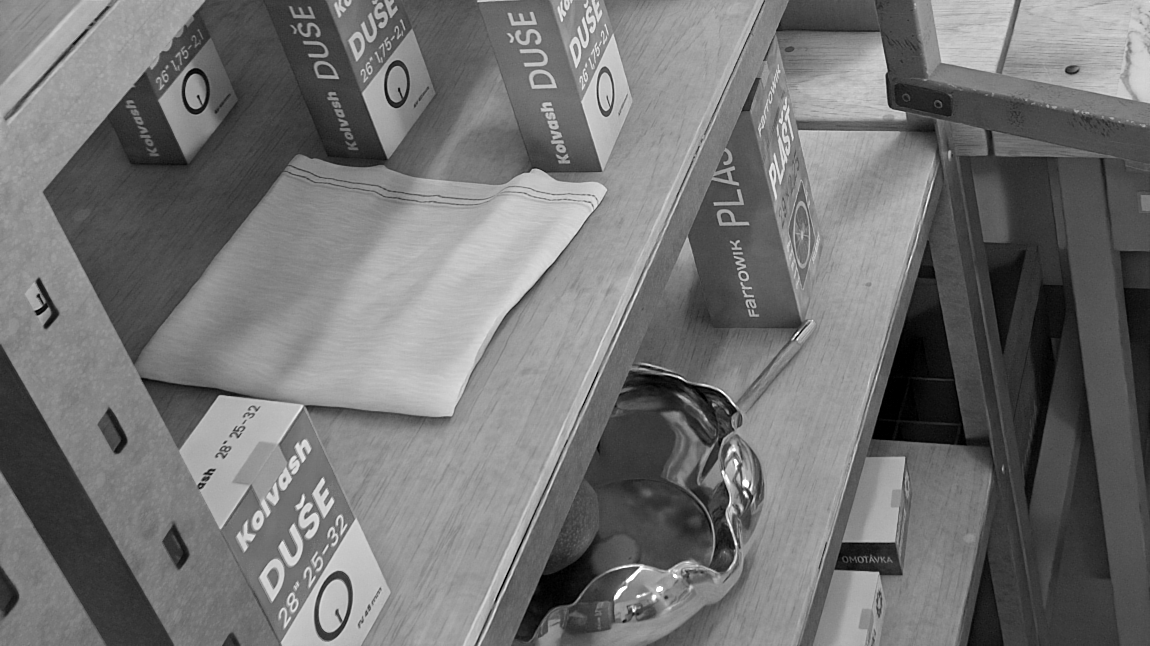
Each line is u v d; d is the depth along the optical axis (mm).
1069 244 1669
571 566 1237
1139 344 2545
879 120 1579
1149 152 1146
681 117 1013
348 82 1009
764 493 1182
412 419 861
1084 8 1648
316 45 999
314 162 1032
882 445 1787
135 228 1033
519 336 893
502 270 918
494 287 906
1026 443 2247
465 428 848
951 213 1557
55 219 509
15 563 494
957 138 1566
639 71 1058
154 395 912
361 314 919
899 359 2494
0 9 535
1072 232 1659
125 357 537
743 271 1363
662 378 1287
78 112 525
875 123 1581
